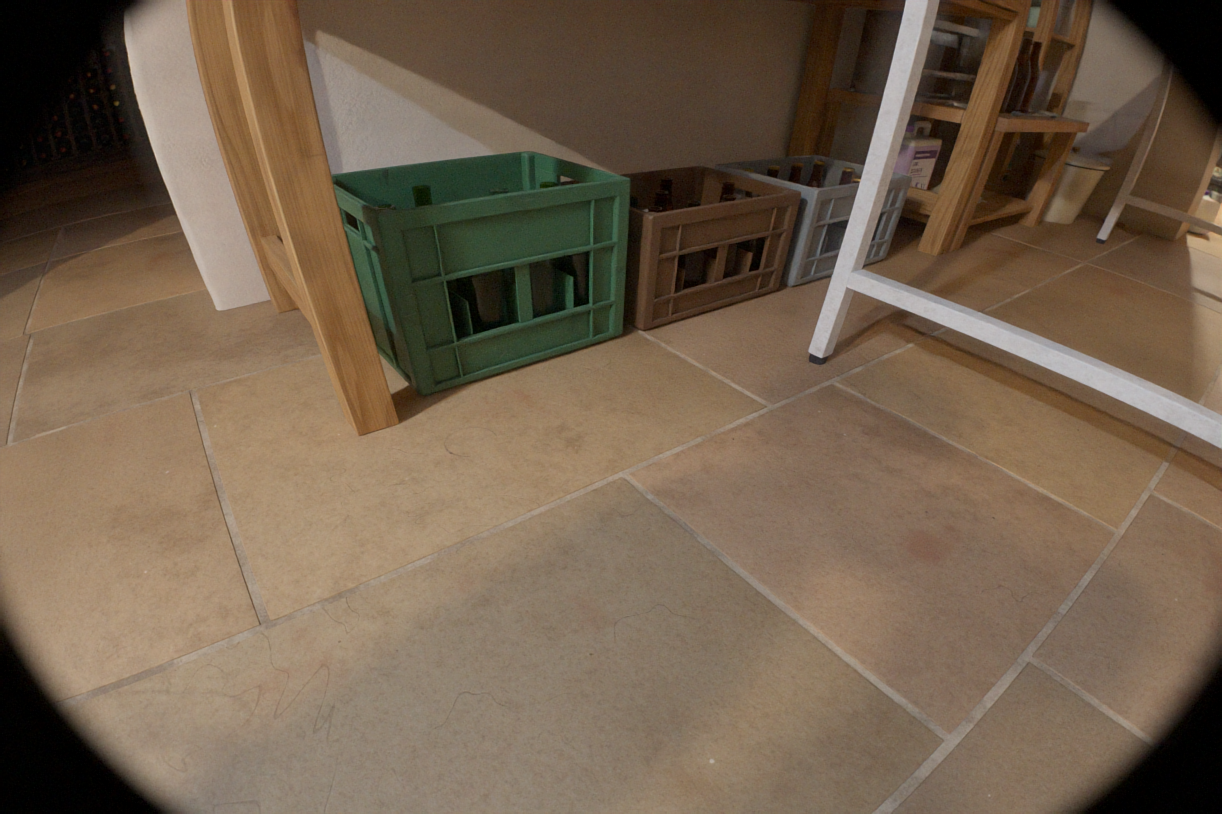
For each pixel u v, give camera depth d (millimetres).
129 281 1293
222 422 837
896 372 1035
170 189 977
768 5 1483
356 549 648
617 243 956
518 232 837
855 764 459
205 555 624
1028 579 635
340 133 1093
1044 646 558
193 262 1398
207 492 711
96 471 729
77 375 932
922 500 749
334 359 728
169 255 1444
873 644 565
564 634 567
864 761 461
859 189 838
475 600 597
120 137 2767
